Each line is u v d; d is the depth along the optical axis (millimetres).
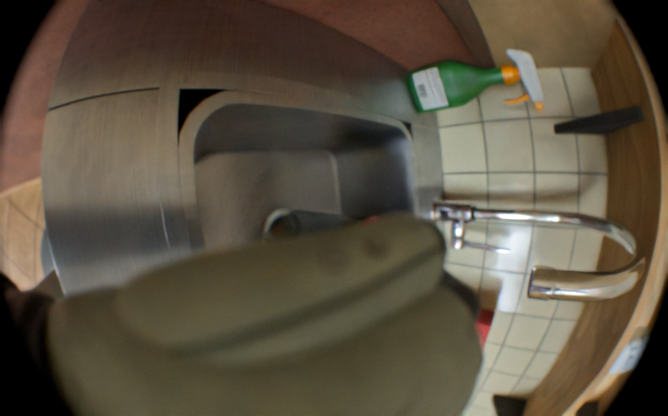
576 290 65
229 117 165
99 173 77
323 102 197
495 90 293
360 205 405
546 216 222
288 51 167
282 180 353
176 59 103
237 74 137
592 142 158
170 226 113
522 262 299
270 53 155
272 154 338
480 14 141
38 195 235
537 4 76
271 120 199
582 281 63
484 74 227
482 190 356
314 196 399
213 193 277
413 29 201
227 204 291
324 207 416
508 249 285
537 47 155
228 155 289
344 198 431
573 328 179
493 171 333
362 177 392
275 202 346
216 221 280
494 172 332
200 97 138
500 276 337
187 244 121
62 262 51
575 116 177
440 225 416
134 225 97
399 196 344
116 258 86
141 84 90
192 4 97
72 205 61
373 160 369
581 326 148
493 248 305
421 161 343
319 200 408
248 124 197
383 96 267
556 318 222
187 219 122
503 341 317
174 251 115
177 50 102
